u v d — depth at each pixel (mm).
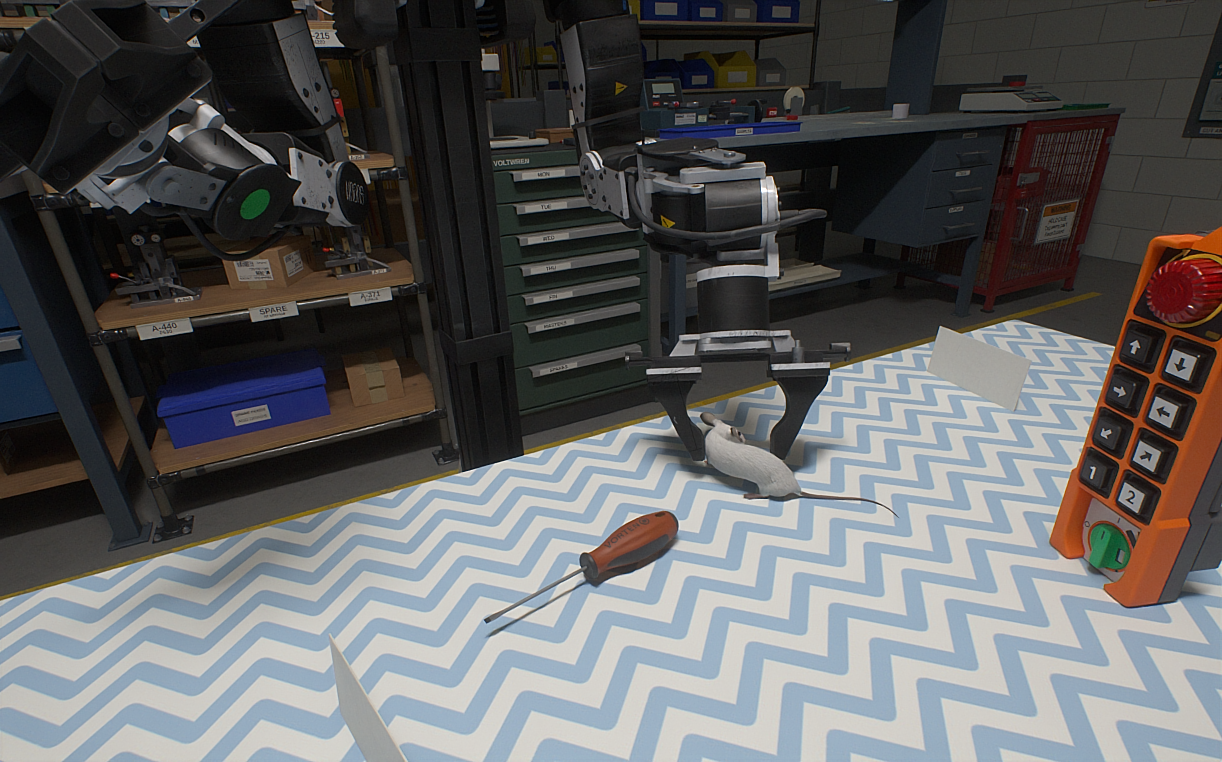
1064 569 402
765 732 307
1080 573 398
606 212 1953
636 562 422
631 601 390
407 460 2009
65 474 1638
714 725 311
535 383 2055
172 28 281
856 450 543
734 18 3615
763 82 3857
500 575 416
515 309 1929
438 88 557
